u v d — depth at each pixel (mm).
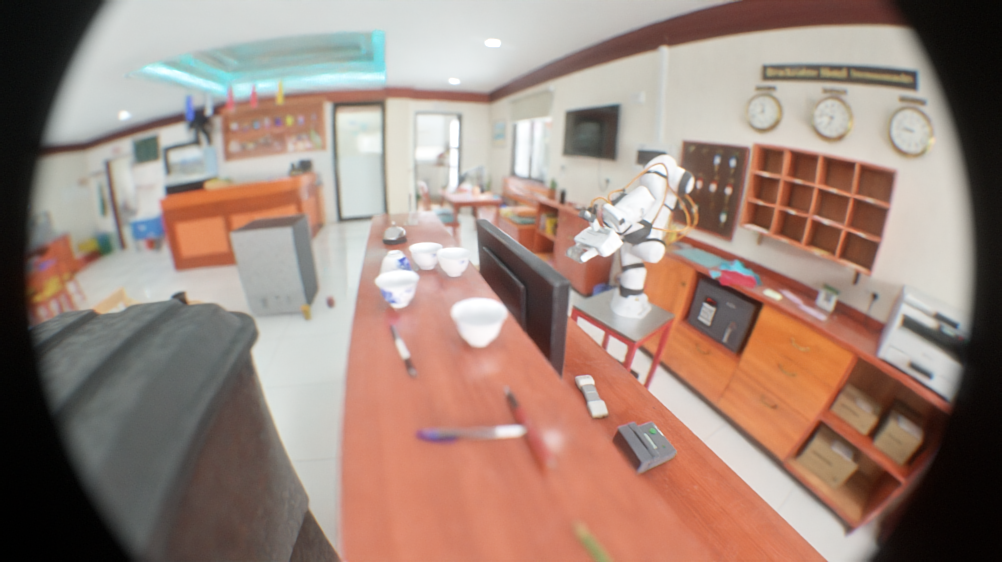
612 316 1317
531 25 2280
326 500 965
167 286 2512
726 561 301
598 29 2191
